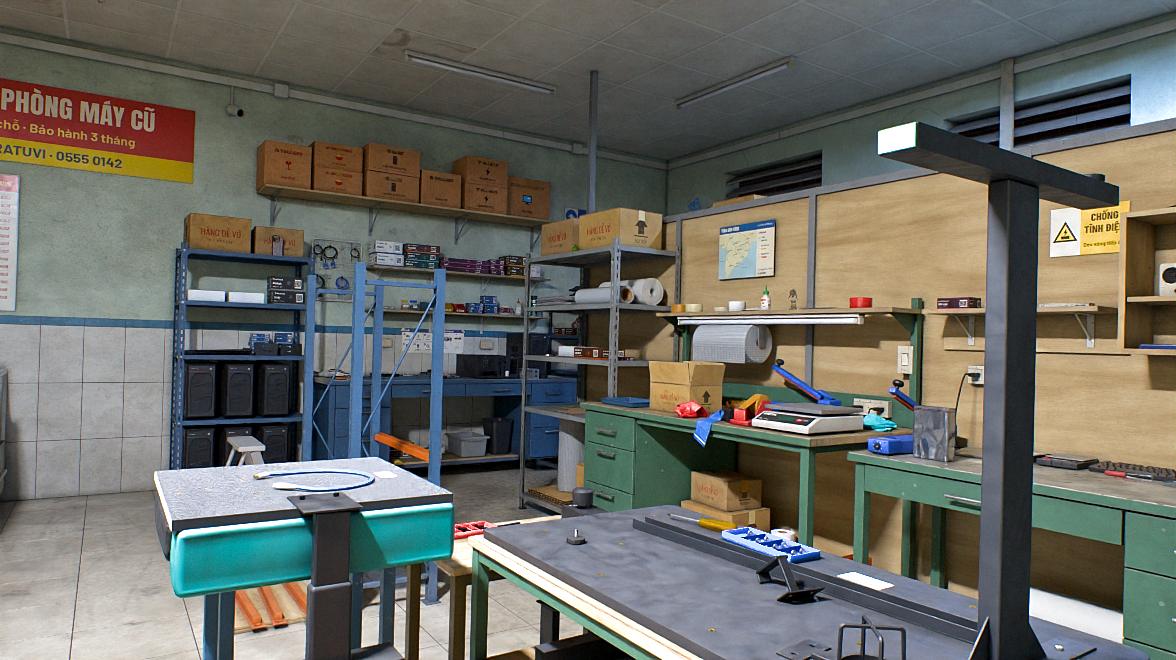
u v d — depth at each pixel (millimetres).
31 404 5006
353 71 5597
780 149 6725
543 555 1478
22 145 4960
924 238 3215
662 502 3793
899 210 3320
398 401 6431
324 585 1257
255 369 5610
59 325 5090
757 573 1345
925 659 1029
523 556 1504
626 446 3735
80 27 4892
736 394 4089
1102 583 2604
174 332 5473
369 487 1474
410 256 6254
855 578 1382
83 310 5165
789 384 3827
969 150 874
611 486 3835
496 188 6537
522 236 7094
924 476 2540
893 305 3333
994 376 955
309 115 5998
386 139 6352
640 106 6257
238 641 2820
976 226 3022
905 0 4210
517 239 7065
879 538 3360
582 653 1618
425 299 6560
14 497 4958
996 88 5089
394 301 6404
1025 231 968
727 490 3602
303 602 3109
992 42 4747
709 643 1066
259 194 5795
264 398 5377
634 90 5861
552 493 4971
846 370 3535
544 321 7238
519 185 6849
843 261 3566
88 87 5168
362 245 6246
